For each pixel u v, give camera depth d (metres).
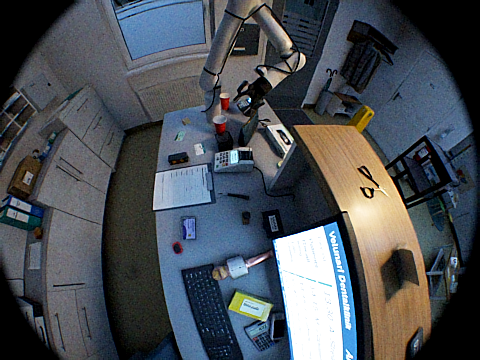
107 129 1.364
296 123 1.993
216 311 0.393
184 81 1.388
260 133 0.812
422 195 0.694
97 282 0.795
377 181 0.262
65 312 0.358
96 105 1.104
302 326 0.203
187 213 0.585
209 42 1.140
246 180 0.663
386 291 0.146
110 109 1.381
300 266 0.235
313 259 0.191
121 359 0.536
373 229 0.208
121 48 0.847
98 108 1.148
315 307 0.171
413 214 1.299
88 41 0.542
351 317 0.093
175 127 0.833
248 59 1.358
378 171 0.278
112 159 1.471
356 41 0.982
